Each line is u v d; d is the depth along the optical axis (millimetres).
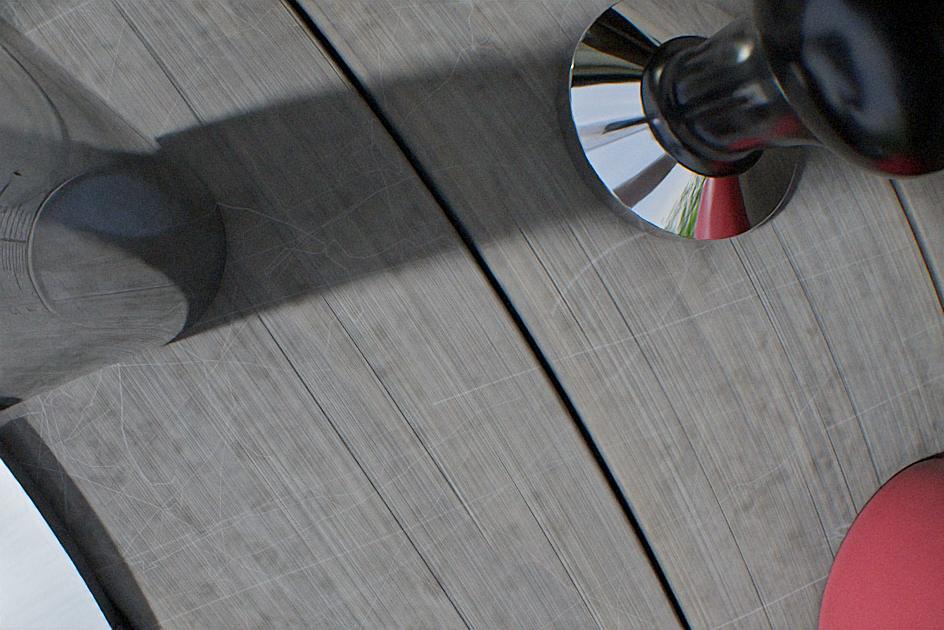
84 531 181
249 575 183
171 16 151
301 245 164
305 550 181
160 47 153
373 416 173
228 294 167
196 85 155
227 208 162
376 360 170
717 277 164
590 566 181
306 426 174
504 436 174
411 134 158
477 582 183
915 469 169
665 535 179
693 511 178
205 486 178
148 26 152
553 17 150
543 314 167
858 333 165
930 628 136
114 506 179
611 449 174
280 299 167
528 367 170
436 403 172
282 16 151
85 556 182
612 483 184
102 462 177
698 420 172
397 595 184
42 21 151
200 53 154
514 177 160
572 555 181
